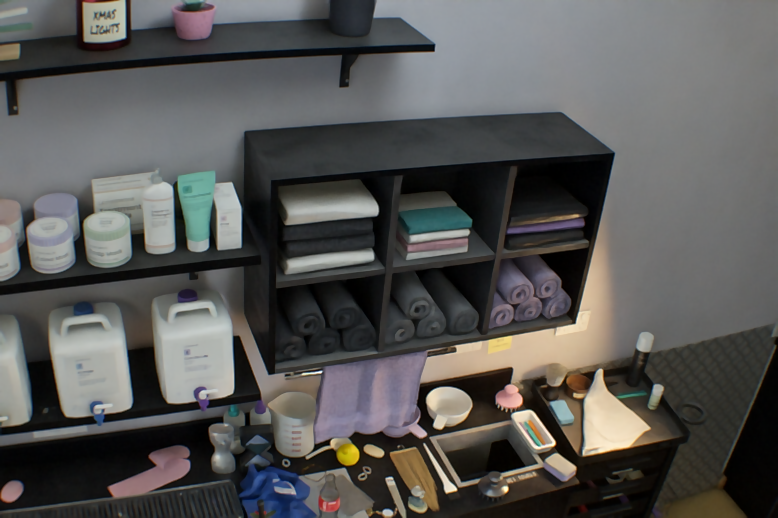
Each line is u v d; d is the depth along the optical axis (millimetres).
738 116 2390
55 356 1721
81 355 1736
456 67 1979
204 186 1714
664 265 2595
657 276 2609
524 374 2612
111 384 1801
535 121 2068
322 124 1933
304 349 1944
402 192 2096
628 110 2227
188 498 2080
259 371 2235
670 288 2663
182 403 1904
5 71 1417
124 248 1679
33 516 1926
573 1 1994
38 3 1554
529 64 2044
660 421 2545
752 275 2800
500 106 2078
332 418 2105
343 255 1853
